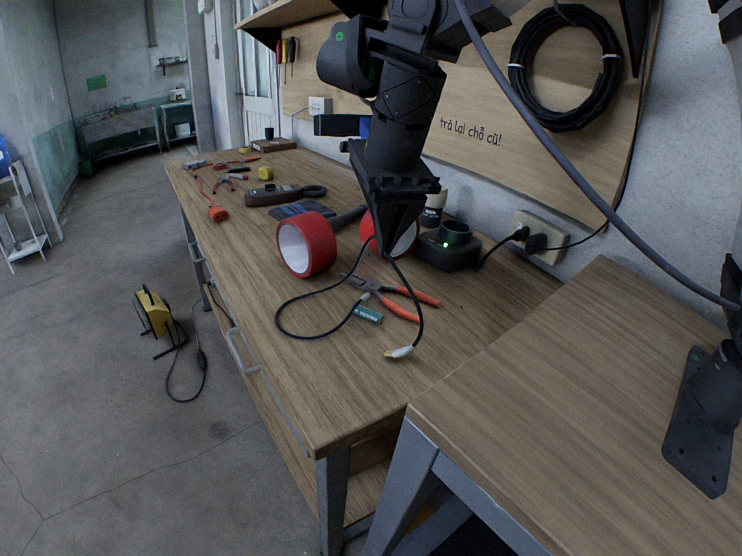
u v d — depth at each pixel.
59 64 3.647
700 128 0.277
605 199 0.455
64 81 3.969
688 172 0.321
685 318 0.323
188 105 5.391
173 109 5.301
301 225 0.527
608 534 0.156
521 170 0.586
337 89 1.012
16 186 1.906
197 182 1.049
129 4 3.726
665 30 0.249
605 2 0.292
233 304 0.538
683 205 0.347
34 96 2.572
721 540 0.127
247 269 0.616
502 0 0.166
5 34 1.386
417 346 0.467
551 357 0.277
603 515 0.166
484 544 0.643
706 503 0.151
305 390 0.410
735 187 0.262
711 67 0.220
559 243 0.552
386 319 0.510
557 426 0.222
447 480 0.241
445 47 0.240
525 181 0.588
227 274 0.605
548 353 0.281
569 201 0.520
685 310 0.337
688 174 0.322
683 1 0.200
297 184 0.912
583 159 0.463
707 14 0.182
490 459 0.207
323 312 0.522
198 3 1.912
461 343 0.471
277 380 0.422
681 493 0.163
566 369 0.265
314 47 1.021
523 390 0.250
